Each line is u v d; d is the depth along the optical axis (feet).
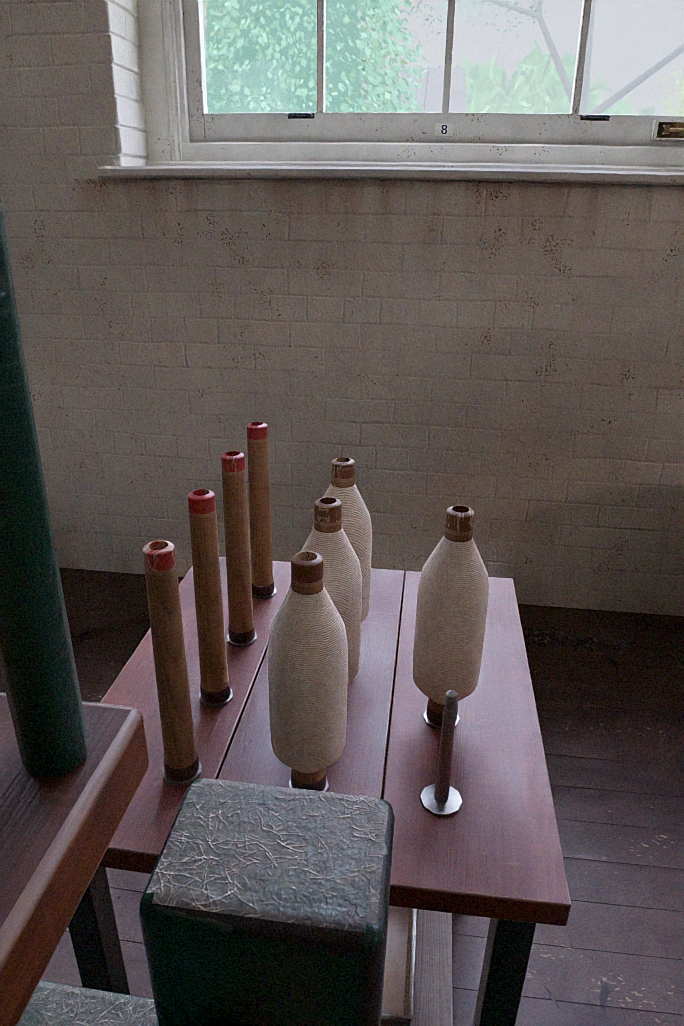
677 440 6.784
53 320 7.142
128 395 7.361
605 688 6.397
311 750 2.081
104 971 2.427
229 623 3.000
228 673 2.833
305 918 0.714
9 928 0.595
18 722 0.726
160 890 0.737
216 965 0.740
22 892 0.625
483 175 5.965
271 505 7.649
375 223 6.372
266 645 3.016
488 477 7.193
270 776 2.330
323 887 0.746
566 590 7.583
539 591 7.631
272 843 0.797
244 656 2.939
